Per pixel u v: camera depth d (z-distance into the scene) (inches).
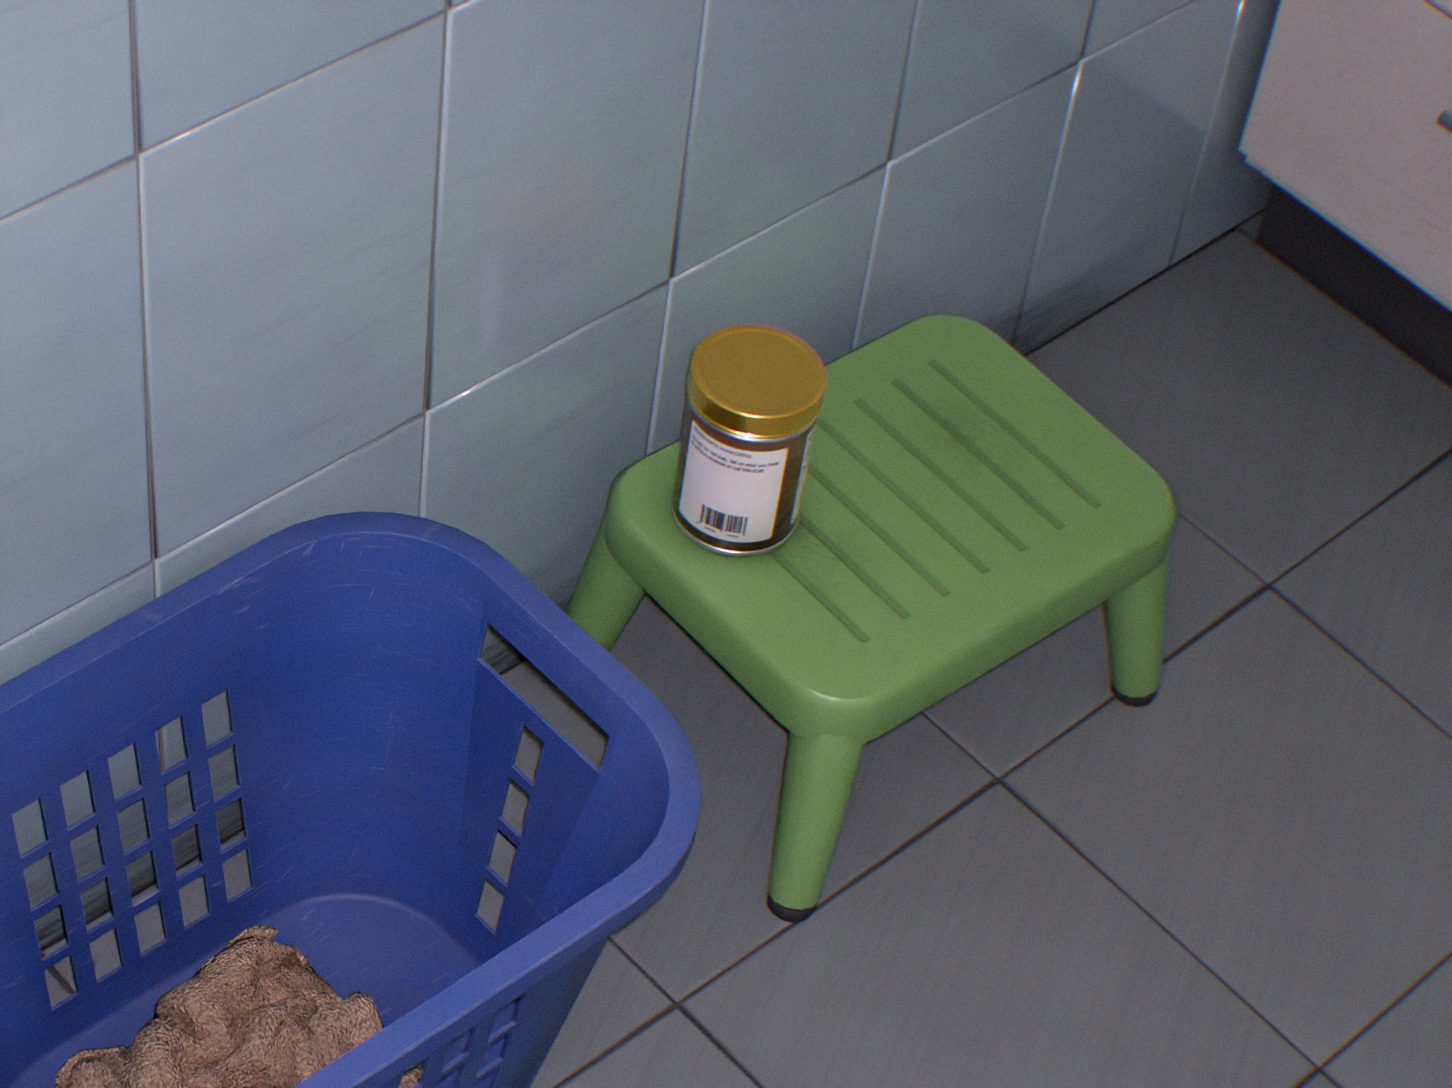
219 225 59.88
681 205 70.24
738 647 70.78
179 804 73.54
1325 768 77.25
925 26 71.81
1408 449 85.08
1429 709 78.51
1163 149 84.64
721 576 71.75
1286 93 83.72
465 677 68.80
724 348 69.81
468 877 72.16
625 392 74.17
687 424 70.43
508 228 66.28
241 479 66.18
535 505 74.99
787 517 71.61
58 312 58.47
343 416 67.09
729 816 76.44
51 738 65.53
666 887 61.57
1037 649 80.02
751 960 73.49
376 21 58.66
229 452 65.22
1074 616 72.67
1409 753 77.56
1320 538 82.71
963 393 75.87
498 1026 72.15
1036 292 85.30
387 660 69.74
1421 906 74.23
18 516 61.96
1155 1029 71.92
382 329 65.83
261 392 64.52
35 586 63.94
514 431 72.06
